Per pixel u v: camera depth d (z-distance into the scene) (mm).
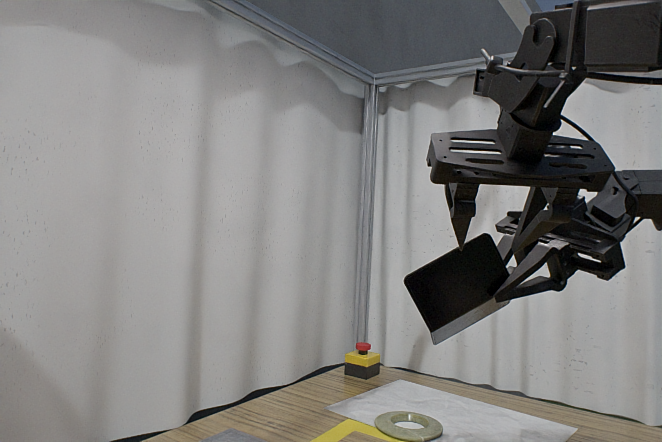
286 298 1173
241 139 1040
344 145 1372
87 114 765
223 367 1026
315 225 1262
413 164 1360
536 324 1175
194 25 924
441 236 1326
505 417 1031
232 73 1022
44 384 720
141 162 853
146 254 865
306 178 1213
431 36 2128
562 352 1148
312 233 1251
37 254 709
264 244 1126
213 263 1007
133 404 860
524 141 398
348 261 1400
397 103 1404
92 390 793
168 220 892
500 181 418
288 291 1176
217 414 976
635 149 1073
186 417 931
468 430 954
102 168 788
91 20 765
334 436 898
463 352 1270
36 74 704
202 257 981
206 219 987
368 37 1726
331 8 1548
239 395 1061
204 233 983
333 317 1363
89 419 790
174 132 897
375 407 1053
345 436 901
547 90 362
